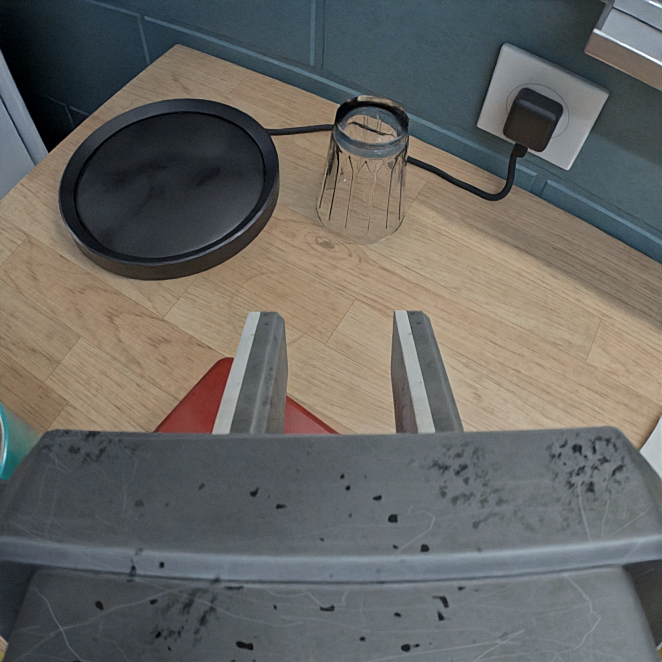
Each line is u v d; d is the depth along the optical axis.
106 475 0.076
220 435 0.083
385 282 0.422
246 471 0.077
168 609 0.062
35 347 0.385
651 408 0.385
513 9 0.348
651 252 0.450
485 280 0.427
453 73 0.421
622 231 0.452
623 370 0.398
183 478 0.076
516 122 0.388
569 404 0.384
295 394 0.379
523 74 0.378
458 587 0.064
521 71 0.376
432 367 0.118
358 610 0.062
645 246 0.450
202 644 0.058
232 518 0.071
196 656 0.057
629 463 0.076
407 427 0.115
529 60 0.365
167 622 0.060
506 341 0.404
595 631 0.058
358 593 0.064
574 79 0.358
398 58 0.437
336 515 0.071
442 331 0.406
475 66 0.405
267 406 0.110
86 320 0.397
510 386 0.389
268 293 0.413
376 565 0.065
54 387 0.372
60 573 0.065
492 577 0.065
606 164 0.409
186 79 0.518
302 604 0.063
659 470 0.356
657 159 0.378
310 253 0.430
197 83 0.515
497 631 0.059
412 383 0.113
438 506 0.072
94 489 0.074
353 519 0.071
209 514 0.071
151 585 0.065
